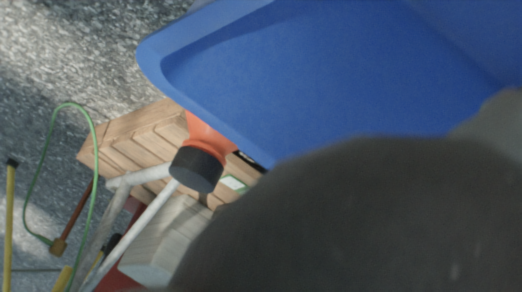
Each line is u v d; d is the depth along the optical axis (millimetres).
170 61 640
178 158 764
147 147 2282
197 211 2426
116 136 2373
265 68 678
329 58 702
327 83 700
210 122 669
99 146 2433
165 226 2404
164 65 635
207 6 546
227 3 535
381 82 720
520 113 51
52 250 2576
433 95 740
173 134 2160
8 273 3015
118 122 2421
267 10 682
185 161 759
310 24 696
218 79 662
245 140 670
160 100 2266
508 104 53
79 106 2463
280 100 682
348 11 711
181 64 648
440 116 742
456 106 749
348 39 710
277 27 684
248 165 2189
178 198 2438
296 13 692
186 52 649
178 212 2402
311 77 694
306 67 693
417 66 735
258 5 524
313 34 697
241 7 533
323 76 698
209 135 770
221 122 662
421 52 738
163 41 600
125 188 2434
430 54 741
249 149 680
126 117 2393
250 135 670
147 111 2294
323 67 699
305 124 689
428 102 738
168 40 596
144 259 2392
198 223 2423
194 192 2401
